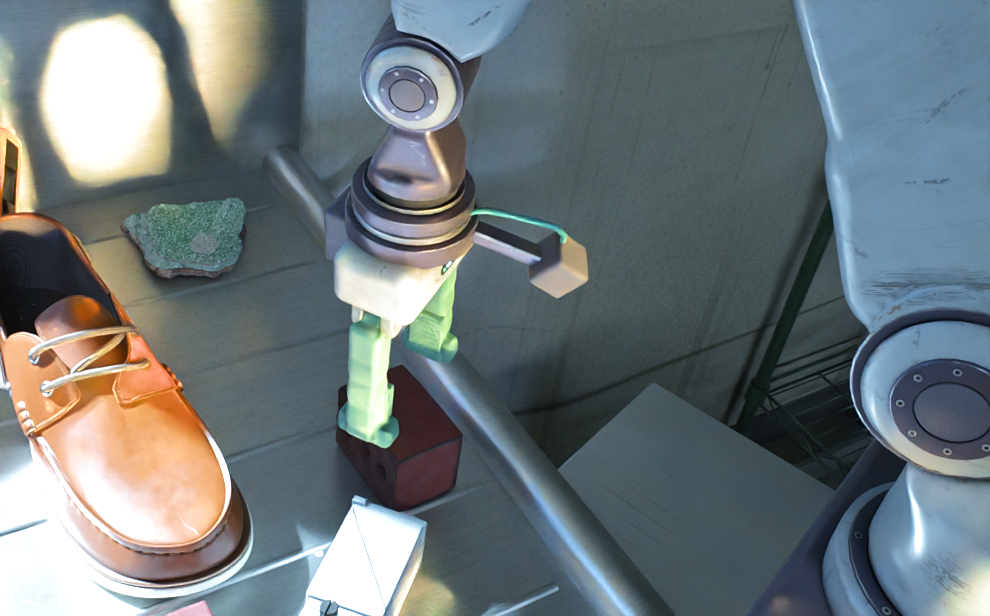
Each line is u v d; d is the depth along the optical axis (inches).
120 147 33.87
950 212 14.05
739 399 74.01
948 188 13.86
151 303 30.75
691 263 59.85
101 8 30.77
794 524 31.37
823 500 32.32
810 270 61.32
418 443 24.91
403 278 19.95
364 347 21.27
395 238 19.88
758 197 59.37
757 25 50.13
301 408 28.17
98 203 34.35
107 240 32.85
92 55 31.49
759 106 54.16
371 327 21.18
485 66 42.60
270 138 36.77
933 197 14.04
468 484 26.82
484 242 20.83
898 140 13.98
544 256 20.84
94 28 31.02
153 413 23.88
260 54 34.52
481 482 26.94
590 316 57.68
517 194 48.37
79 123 32.60
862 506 19.24
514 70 43.57
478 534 25.58
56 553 23.54
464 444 27.93
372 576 22.10
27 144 32.12
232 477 25.96
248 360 29.38
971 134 13.47
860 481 21.16
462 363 29.28
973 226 13.99
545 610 24.09
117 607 22.66
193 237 31.79
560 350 58.15
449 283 24.04
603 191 51.60
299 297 31.89
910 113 13.74
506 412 28.01
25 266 28.60
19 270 28.59
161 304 30.77
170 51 32.75
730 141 54.68
